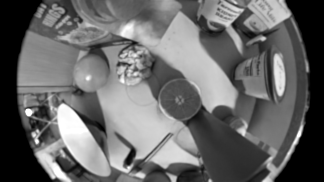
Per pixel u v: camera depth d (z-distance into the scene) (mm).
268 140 76
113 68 181
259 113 146
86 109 186
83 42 134
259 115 143
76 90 159
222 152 50
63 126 116
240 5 59
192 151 168
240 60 163
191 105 138
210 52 168
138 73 155
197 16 150
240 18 124
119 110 179
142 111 176
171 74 173
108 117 181
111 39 147
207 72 169
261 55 78
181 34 172
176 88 140
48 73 106
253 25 111
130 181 820
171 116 141
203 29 161
